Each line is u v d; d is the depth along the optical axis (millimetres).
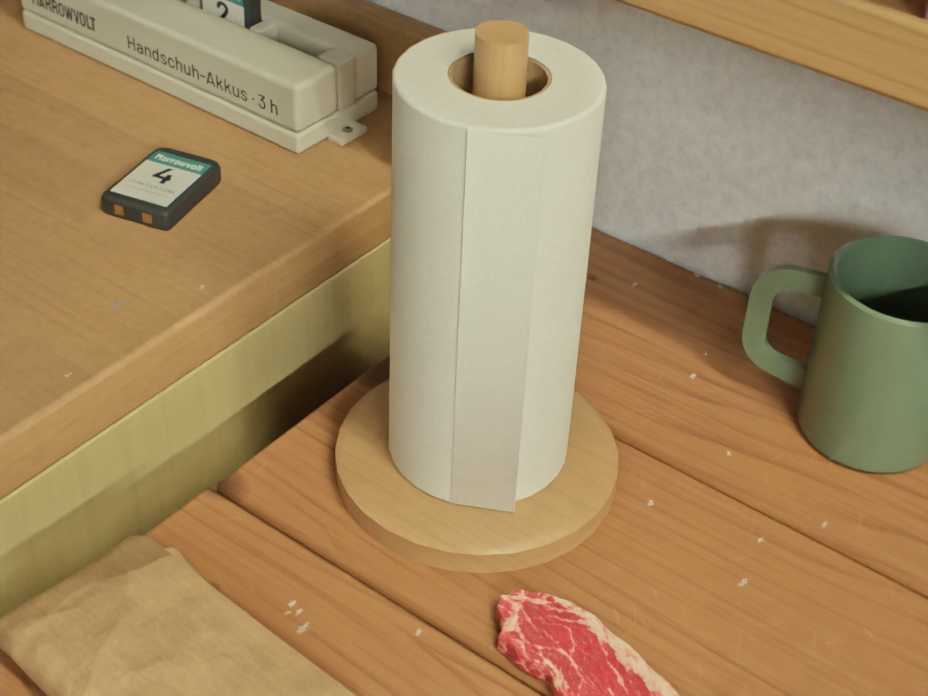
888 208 781
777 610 668
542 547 676
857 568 691
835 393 725
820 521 714
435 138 576
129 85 937
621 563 686
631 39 831
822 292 730
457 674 630
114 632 608
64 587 637
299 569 673
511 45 580
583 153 591
